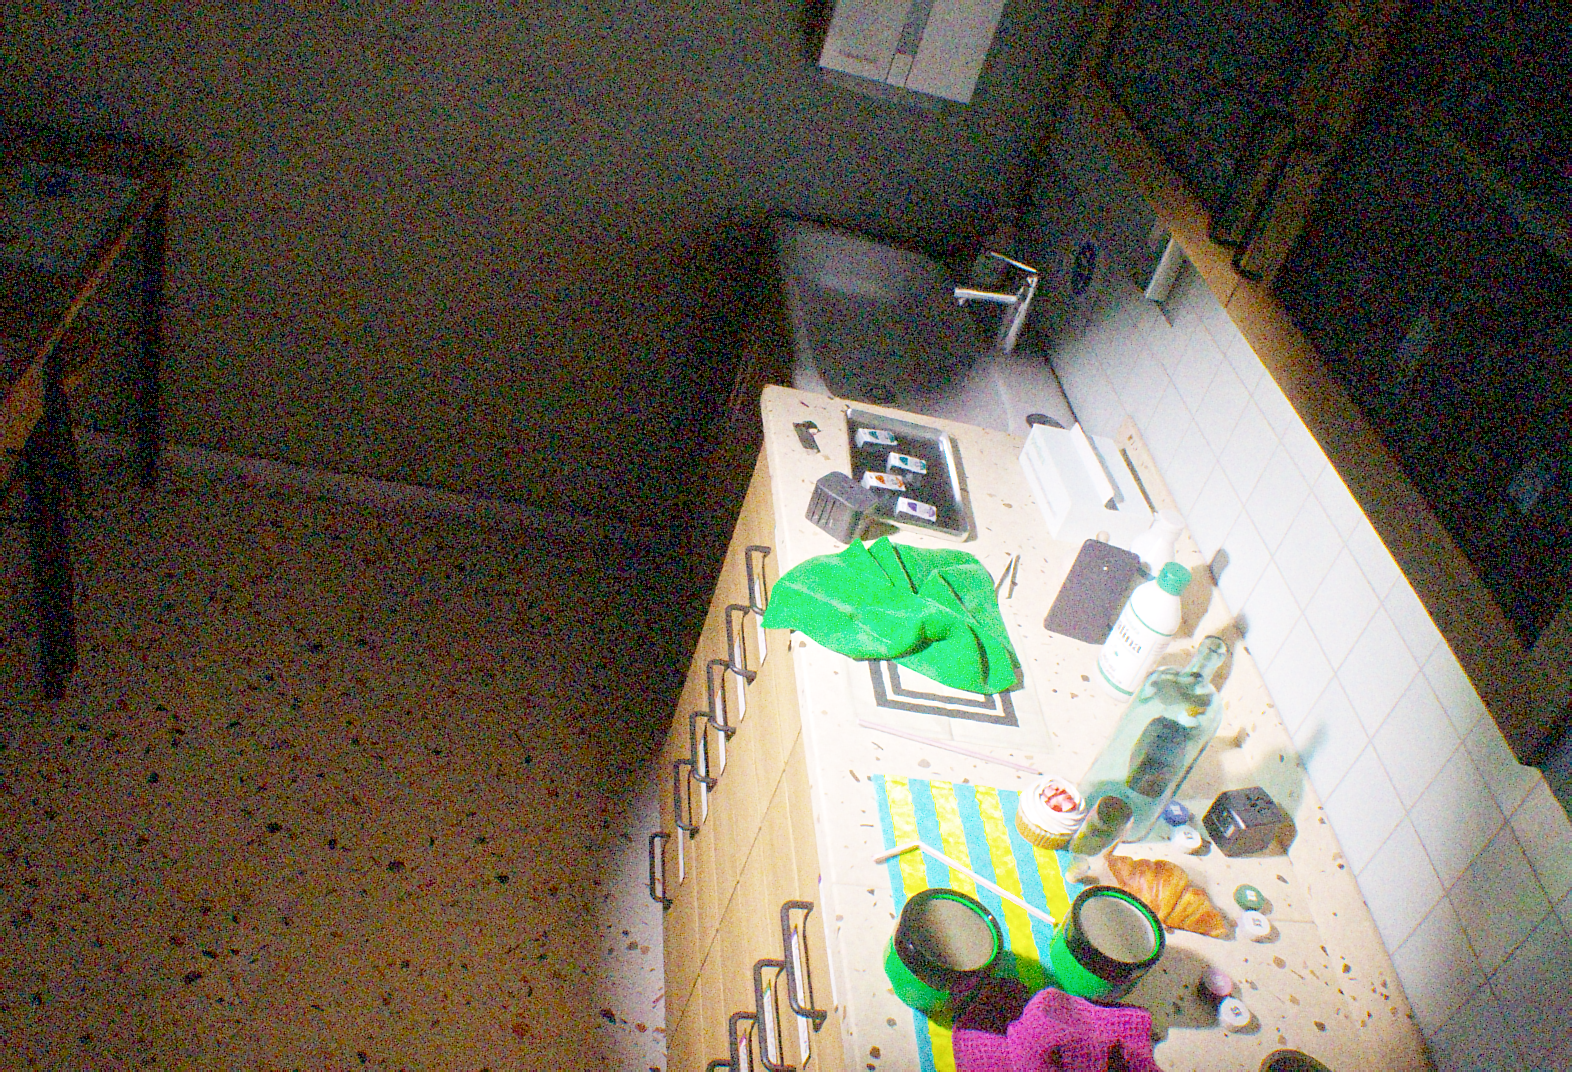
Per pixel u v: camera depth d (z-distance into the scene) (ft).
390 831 7.210
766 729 5.383
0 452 5.431
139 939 6.196
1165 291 6.303
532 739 8.047
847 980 3.729
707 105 7.766
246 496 9.024
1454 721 3.939
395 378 8.711
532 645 8.684
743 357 7.551
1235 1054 3.845
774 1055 4.477
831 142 7.966
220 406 8.716
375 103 7.570
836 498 5.313
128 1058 5.682
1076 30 7.620
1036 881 4.200
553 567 9.349
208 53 7.261
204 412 8.732
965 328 7.812
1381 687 4.325
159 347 8.207
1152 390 6.298
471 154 7.825
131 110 7.409
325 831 7.078
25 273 6.129
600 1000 6.748
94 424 8.702
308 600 8.420
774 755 5.193
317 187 7.853
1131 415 6.470
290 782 7.263
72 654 7.290
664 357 8.784
